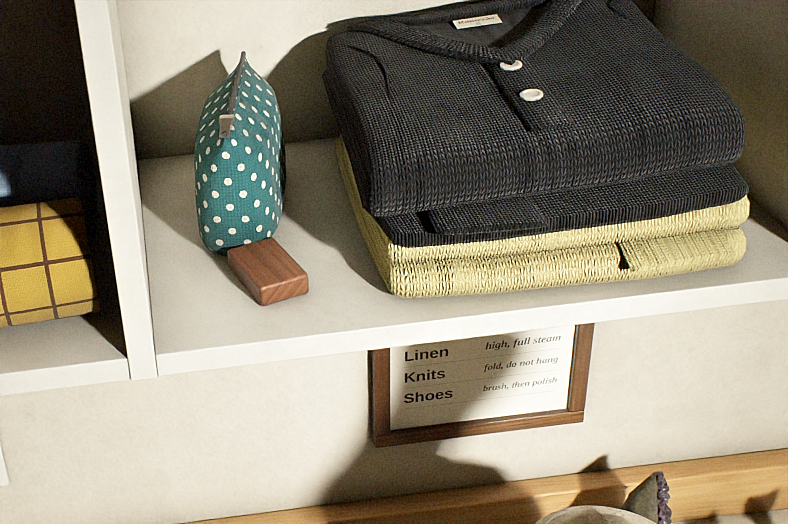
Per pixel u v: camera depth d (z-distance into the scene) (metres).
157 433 1.215
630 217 0.767
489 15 0.944
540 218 0.759
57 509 1.257
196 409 1.203
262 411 1.213
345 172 0.963
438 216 0.775
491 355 1.195
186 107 1.022
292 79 1.018
